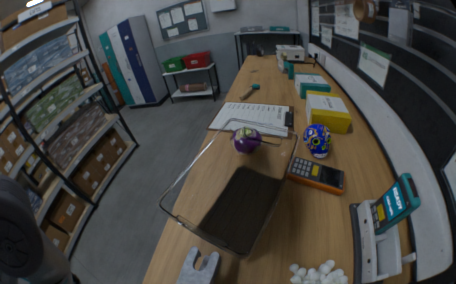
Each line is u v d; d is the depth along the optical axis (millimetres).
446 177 91
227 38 2203
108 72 2864
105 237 1131
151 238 1138
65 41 819
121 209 1374
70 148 1140
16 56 371
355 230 249
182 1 1819
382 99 371
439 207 89
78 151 1239
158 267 275
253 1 1687
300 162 406
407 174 153
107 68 2804
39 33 475
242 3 1743
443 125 108
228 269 266
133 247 1072
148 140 2187
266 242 298
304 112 623
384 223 180
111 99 1573
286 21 1791
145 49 2326
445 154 102
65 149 1079
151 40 2410
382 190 304
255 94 795
